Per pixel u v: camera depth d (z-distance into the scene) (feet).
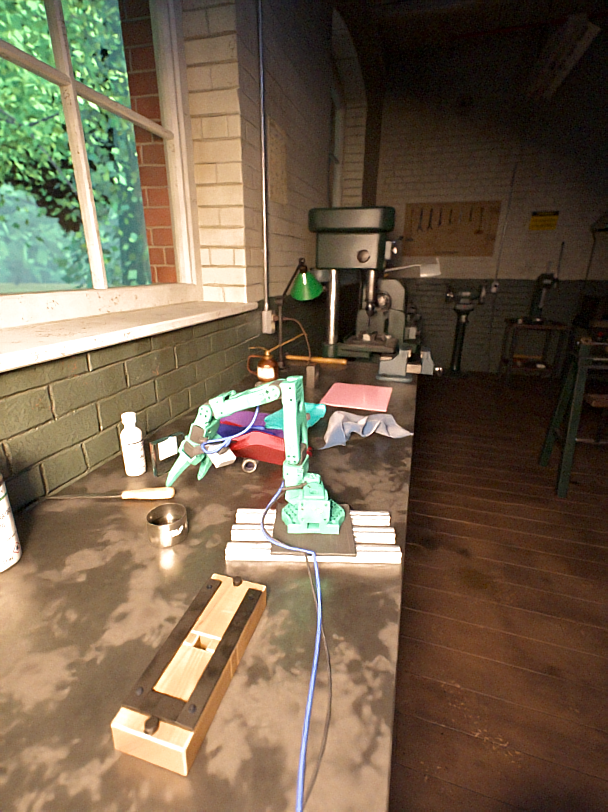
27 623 1.742
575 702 4.364
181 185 4.938
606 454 10.023
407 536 6.869
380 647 1.643
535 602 5.596
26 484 2.561
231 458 2.189
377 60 13.381
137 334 3.255
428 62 14.867
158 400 3.769
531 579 5.997
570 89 14.033
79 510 2.512
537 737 4.037
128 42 4.852
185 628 1.565
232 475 2.937
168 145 4.811
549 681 4.564
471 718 4.176
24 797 1.199
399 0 11.443
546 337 15.946
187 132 4.881
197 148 5.011
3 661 1.584
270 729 1.358
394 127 15.753
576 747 3.973
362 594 1.899
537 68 10.995
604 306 14.157
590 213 14.894
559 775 3.760
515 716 4.209
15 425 2.449
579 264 15.452
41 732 1.353
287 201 6.564
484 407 13.186
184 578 1.982
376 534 2.220
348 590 1.921
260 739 1.330
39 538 2.262
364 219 6.746
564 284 15.780
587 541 6.854
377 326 9.063
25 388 2.485
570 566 6.278
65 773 1.249
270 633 1.696
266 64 5.313
